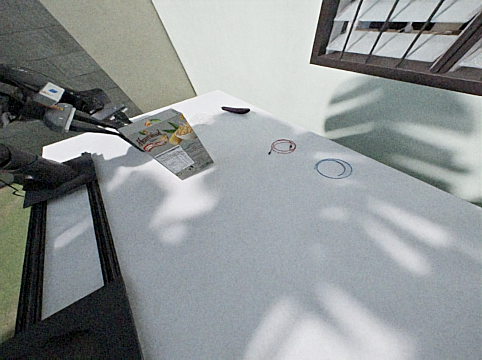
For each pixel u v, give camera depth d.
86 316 0.391
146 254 0.505
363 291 0.394
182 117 0.489
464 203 0.507
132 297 0.435
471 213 0.485
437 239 0.450
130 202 0.645
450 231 0.459
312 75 0.794
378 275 0.411
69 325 0.383
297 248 0.472
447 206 0.506
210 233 0.528
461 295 0.371
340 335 0.350
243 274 0.443
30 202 0.656
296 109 1.038
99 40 1.518
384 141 0.748
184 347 0.363
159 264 0.482
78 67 1.583
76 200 0.682
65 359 0.307
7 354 0.361
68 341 0.340
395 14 0.501
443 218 0.484
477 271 0.396
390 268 0.418
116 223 0.589
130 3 1.443
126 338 0.358
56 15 1.303
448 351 0.321
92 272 0.487
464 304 0.361
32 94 0.423
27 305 0.424
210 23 1.097
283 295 0.404
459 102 0.492
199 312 0.400
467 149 0.551
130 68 1.786
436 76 0.491
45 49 1.403
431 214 0.495
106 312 0.392
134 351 0.343
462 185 0.634
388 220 0.497
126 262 0.496
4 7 1.171
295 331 0.361
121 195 0.674
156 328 0.388
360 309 0.373
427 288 0.385
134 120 1.099
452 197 0.523
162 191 0.665
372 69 0.598
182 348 0.362
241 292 0.417
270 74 1.001
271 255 0.467
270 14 0.745
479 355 0.314
